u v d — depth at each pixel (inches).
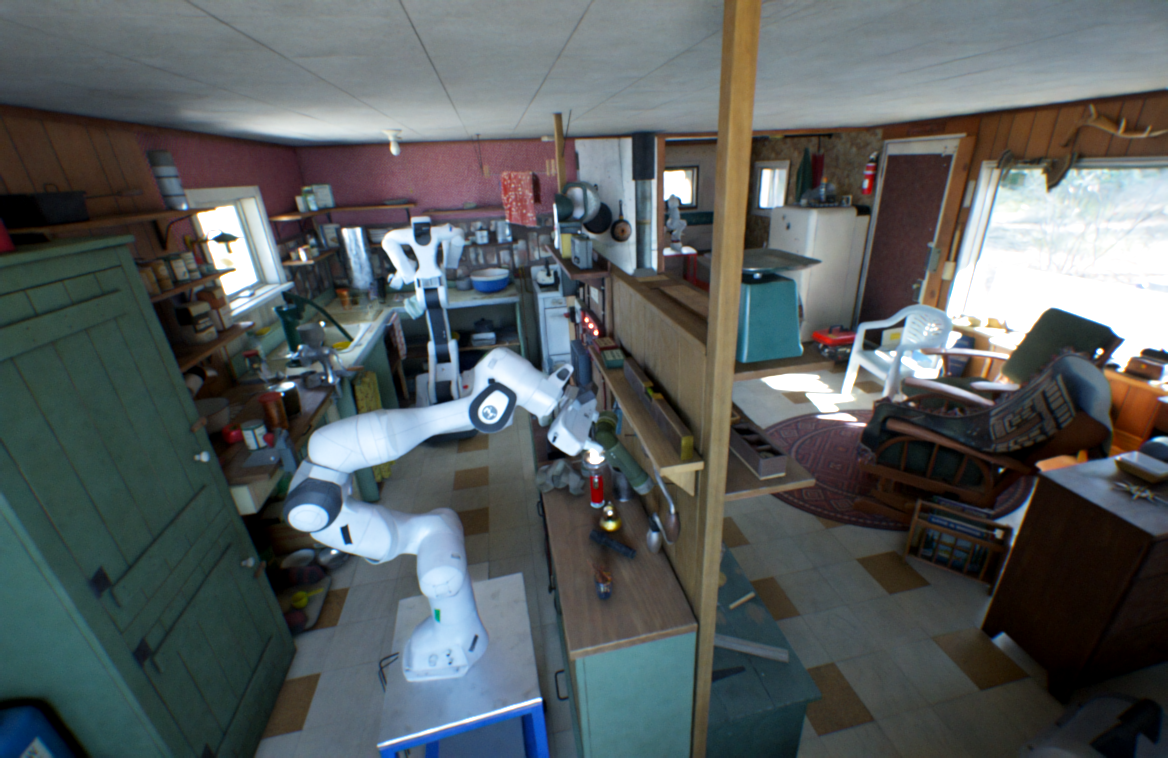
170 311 86.20
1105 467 68.32
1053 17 42.71
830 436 137.90
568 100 79.96
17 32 34.05
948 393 107.00
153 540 54.11
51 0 28.71
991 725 66.99
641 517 59.25
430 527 46.14
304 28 36.10
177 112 73.59
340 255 165.78
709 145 271.14
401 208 164.58
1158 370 111.29
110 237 52.67
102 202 74.11
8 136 60.71
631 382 52.13
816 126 174.21
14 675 45.40
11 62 41.66
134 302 55.62
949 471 95.03
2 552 40.84
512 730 57.21
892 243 183.08
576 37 42.05
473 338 173.04
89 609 45.43
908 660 76.09
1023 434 84.89
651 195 168.85
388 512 43.80
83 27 33.60
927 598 86.53
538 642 81.76
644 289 53.34
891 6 37.37
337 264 166.66
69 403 45.98
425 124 106.77
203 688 59.04
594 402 44.98
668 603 47.45
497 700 46.21
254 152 124.91
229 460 74.17
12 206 54.54
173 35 36.28
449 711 45.45
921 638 79.45
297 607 87.66
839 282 199.44
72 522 44.81
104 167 75.34
